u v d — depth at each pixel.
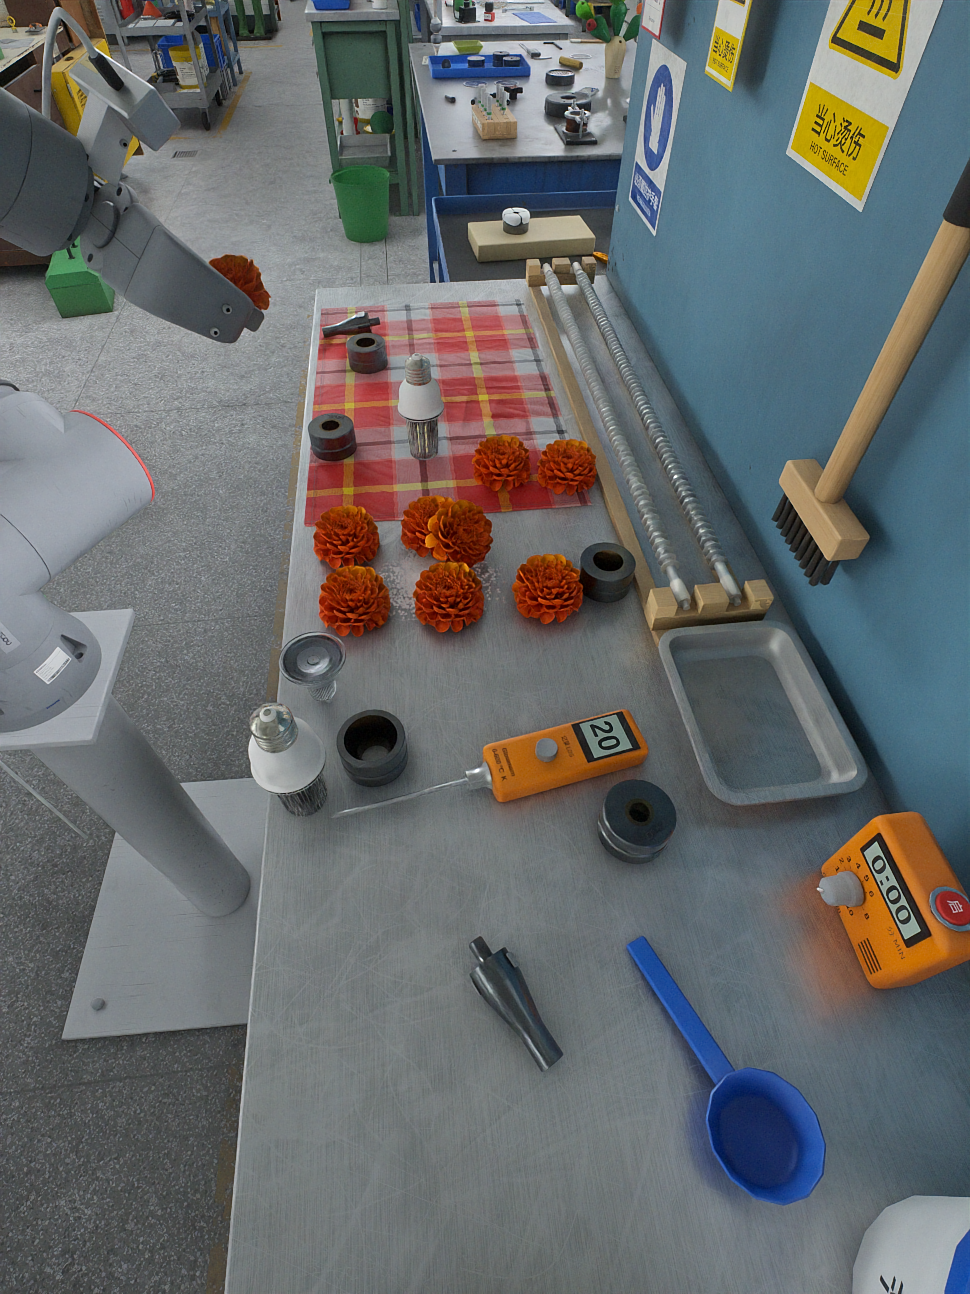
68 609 1.732
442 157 1.412
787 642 0.557
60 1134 1.040
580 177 1.495
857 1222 0.340
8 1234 0.964
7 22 3.107
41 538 0.622
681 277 0.765
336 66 2.983
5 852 1.325
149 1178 1.007
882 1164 0.355
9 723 0.671
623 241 0.951
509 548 0.655
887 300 0.441
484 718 0.532
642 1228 0.339
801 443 0.556
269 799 0.488
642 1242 0.336
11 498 0.606
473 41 2.088
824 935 0.430
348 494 0.705
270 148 4.162
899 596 0.456
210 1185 1.002
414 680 0.555
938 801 0.436
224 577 1.807
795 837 0.471
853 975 0.415
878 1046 0.390
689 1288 0.325
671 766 0.506
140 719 1.523
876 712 0.491
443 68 1.879
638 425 0.789
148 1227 0.971
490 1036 0.393
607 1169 0.354
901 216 0.421
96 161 0.432
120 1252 0.953
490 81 1.833
